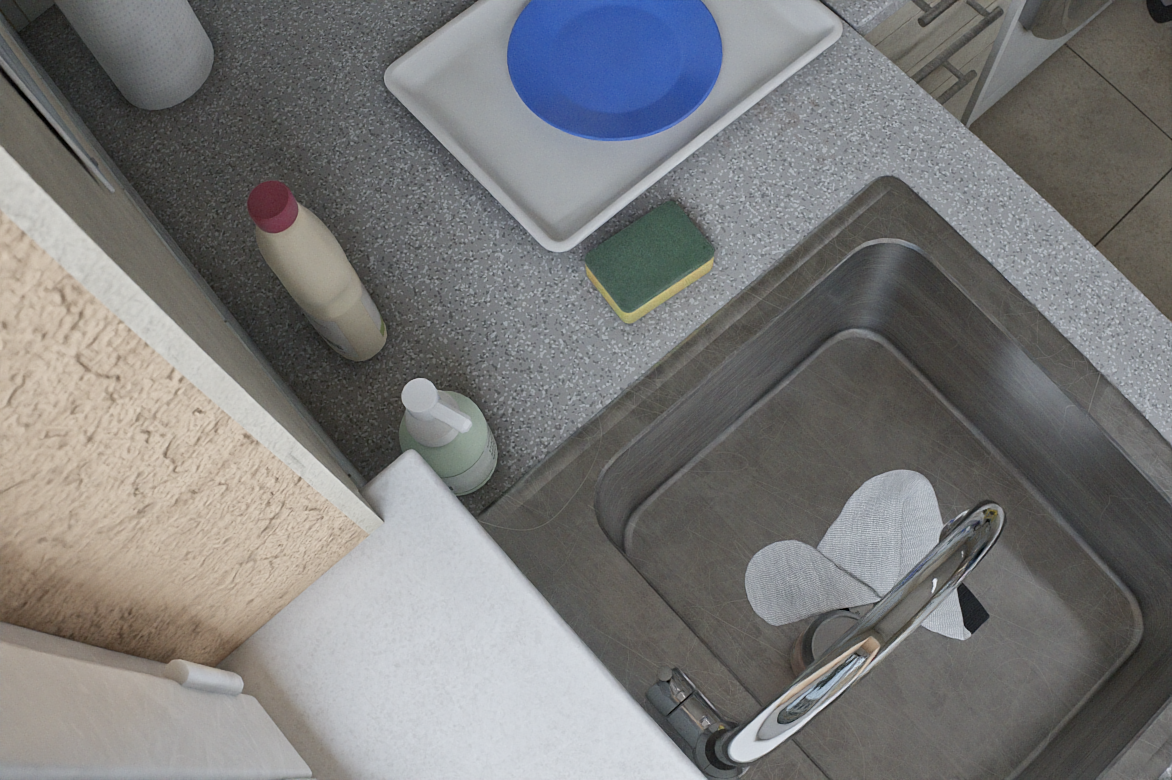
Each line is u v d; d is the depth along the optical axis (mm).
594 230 981
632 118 1024
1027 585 1071
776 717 569
